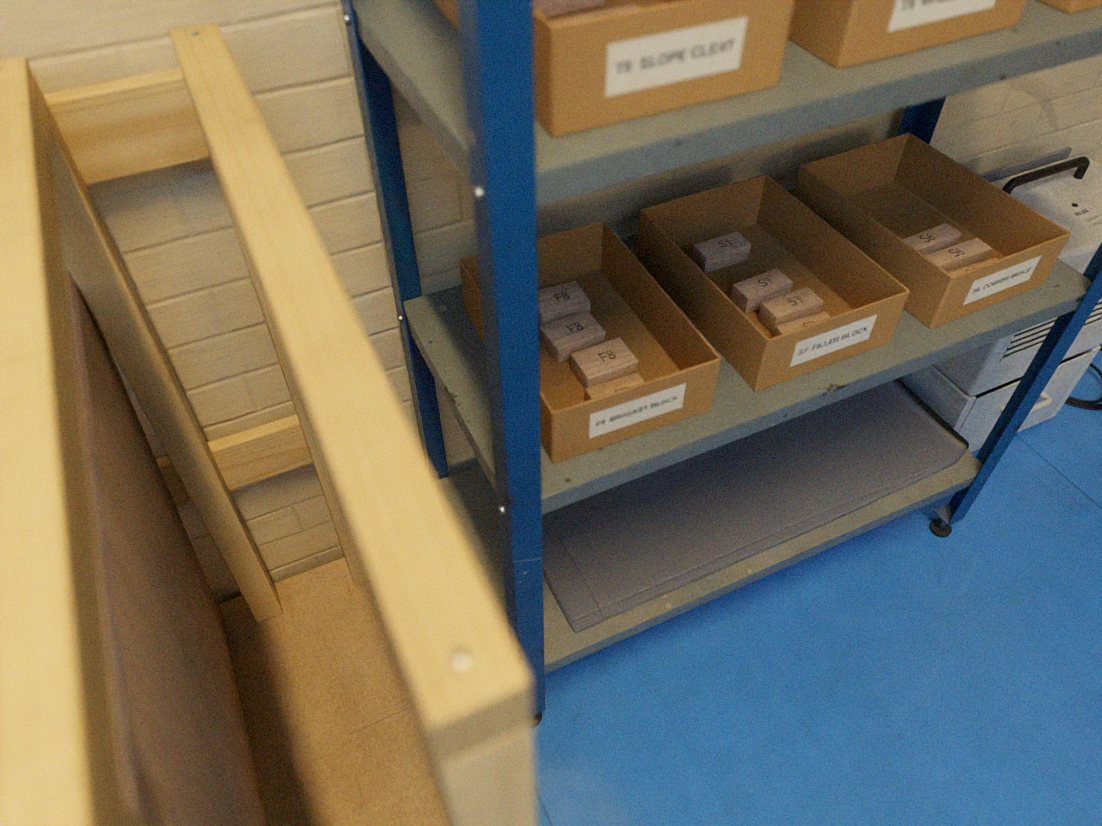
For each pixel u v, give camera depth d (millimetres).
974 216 1210
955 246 1167
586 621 1234
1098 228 1356
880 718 1333
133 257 961
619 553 1310
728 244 1166
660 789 1262
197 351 1084
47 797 308
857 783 1265
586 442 935
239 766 1046
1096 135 1630
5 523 393
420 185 1059
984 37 760
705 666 1397
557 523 1350
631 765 1287
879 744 1305
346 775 1220
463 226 1131
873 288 1062
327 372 461
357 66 877
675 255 1085
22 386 456
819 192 1189
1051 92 1479
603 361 1010
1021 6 761
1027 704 1346
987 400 1546
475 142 592
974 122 1444
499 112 560
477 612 358
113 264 866
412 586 368
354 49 864
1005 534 1572
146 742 574
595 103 638
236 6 831
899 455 1445
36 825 301
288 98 914
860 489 1391
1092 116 1582
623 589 1266
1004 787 1259
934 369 1572
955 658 1402
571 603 1250
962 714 1336
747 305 1093
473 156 607
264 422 1215
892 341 1072
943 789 1258
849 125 1317
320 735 1261
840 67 717
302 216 566
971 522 1591
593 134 648
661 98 659
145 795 528
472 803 404
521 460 835
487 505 1396
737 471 1418
